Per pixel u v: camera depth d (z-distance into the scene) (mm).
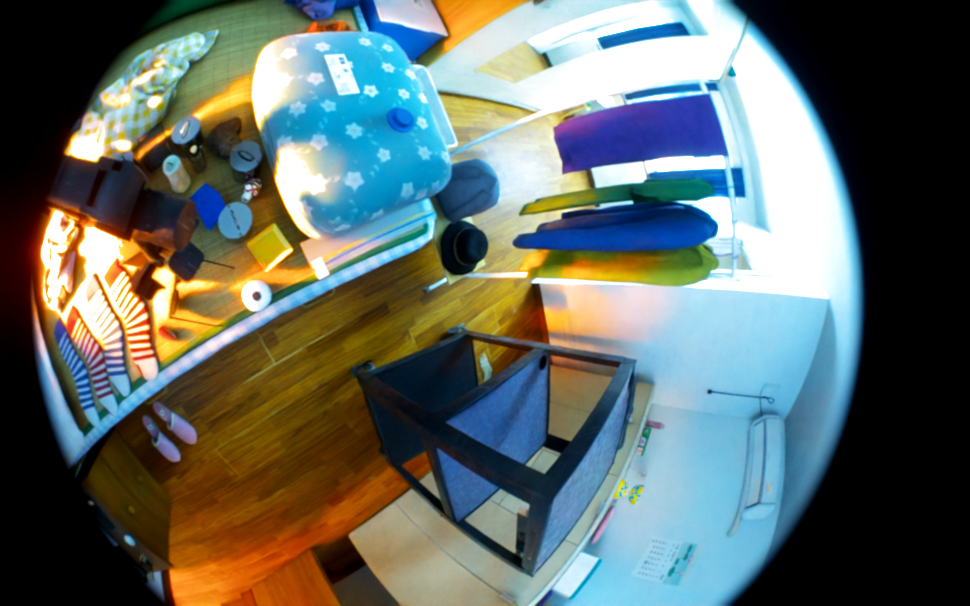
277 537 819
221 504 655
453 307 1590
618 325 1698
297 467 977
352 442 1184
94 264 162
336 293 1122
